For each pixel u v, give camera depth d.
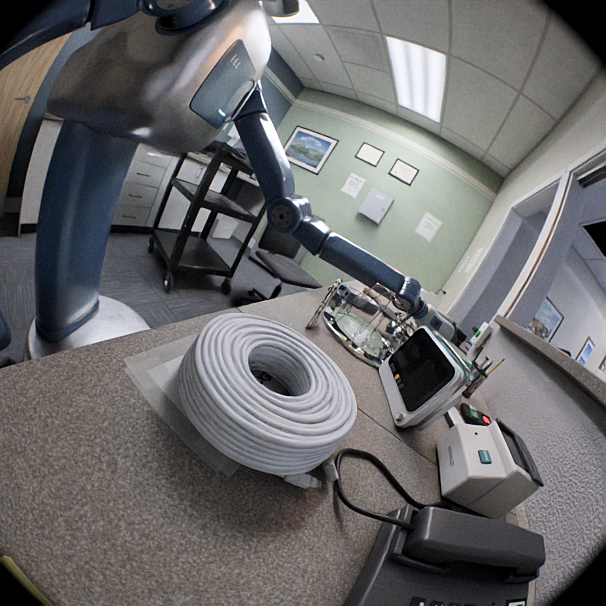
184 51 0.215
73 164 0.320
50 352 0.464
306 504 0.160
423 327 0.410
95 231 0.521
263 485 0.161
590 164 0.329
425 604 0.057
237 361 0.190
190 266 1.620
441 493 0.219
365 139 2.641
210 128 0.439
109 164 0.430
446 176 2.312
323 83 2.467
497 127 1.305
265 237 1.857
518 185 1.360
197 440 0.167
